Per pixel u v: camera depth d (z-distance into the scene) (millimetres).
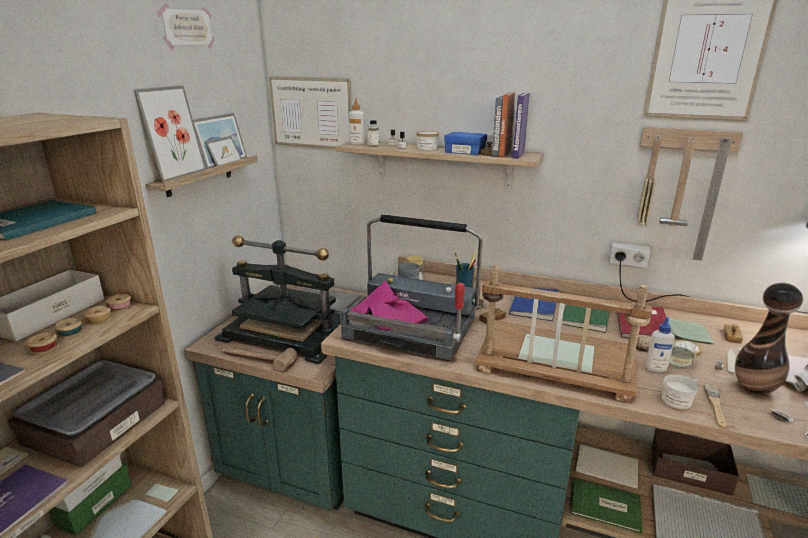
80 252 1470
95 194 1362
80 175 1355
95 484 1561
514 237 2098
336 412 1962
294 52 2140
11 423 1350
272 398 1943
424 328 1609
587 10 1717
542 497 1666
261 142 2264
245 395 1991
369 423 1817
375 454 1864
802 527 1725
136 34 1609
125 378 1518
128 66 1599
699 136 1723
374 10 1962
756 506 1803
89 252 1456
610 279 2022
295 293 2124
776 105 1631
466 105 1971
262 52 2183
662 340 1524
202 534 1797
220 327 2132
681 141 1747
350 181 2270
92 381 1503
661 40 1669
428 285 1846
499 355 1575
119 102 1588
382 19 1964
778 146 1669
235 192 2151
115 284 1468
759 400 1446
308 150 2287
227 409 2061
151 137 1687
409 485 1861
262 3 2110
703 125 1721
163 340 1484
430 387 1662
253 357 1927
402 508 1918
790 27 1549
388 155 1978
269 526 2074
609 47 1734
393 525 2075
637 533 1701
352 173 2252
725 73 1641
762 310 1835
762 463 2080
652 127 1770
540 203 2010
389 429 1794
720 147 1684
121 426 1411
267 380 1906
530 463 1633
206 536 1792
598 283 2045
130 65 1605
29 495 1222
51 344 1221
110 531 1531
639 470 1955
